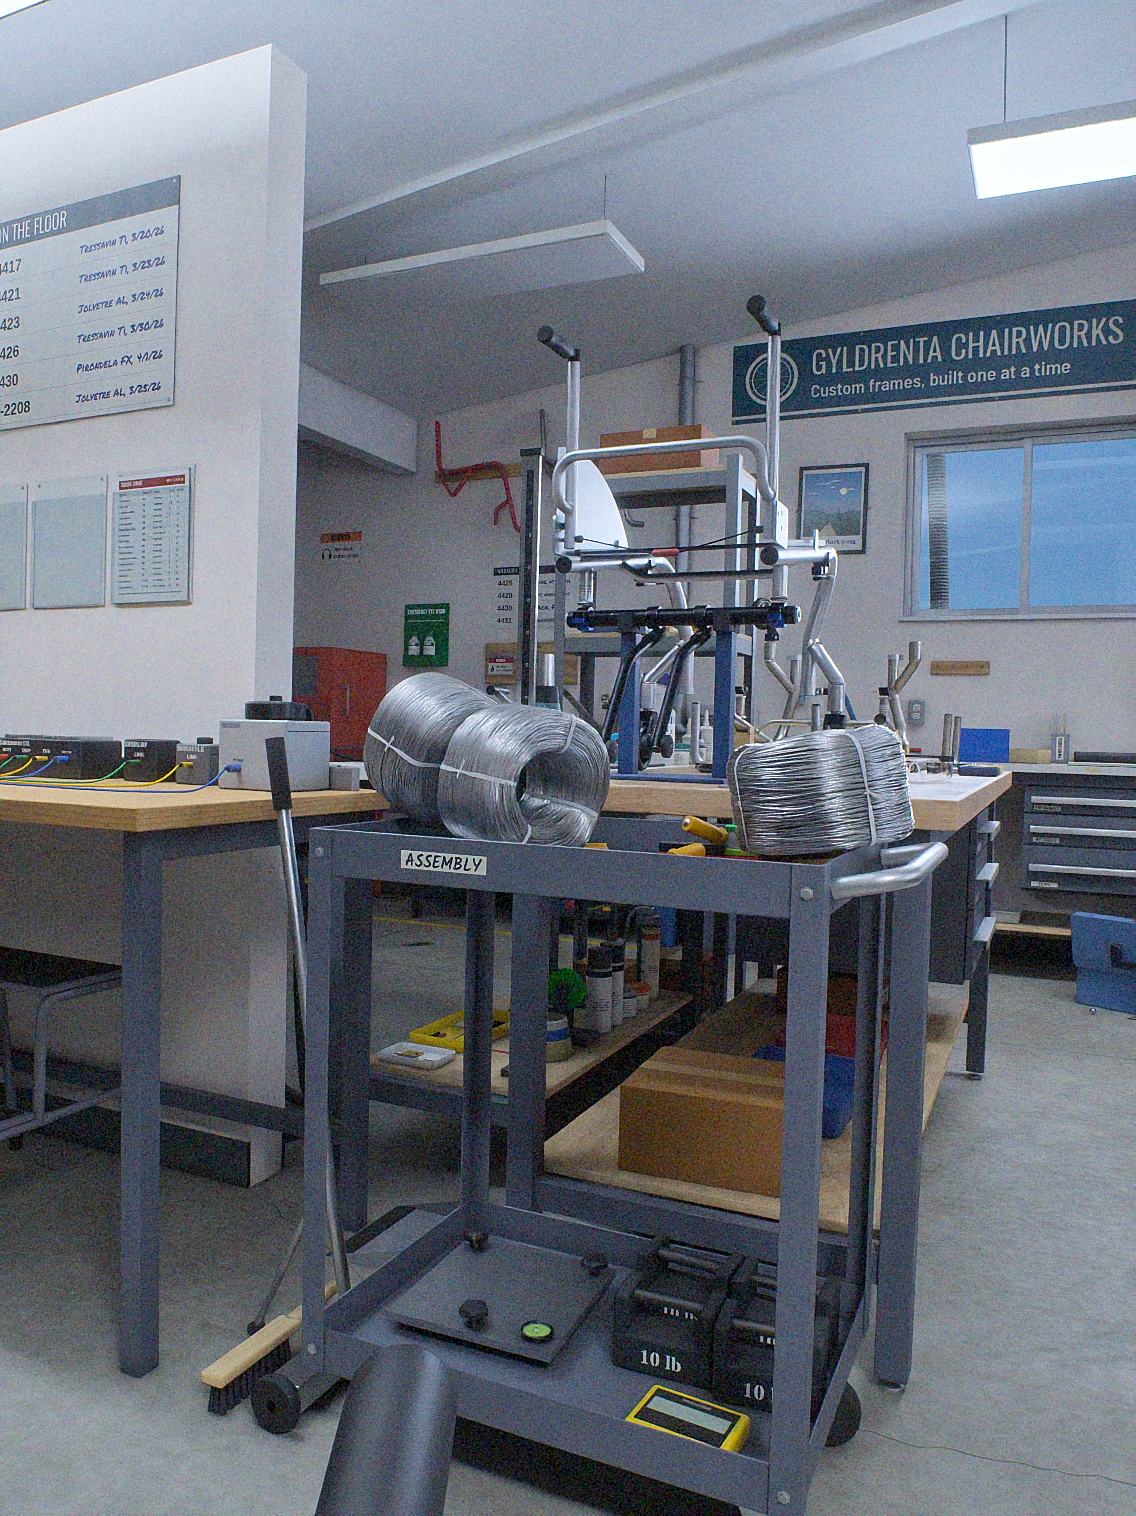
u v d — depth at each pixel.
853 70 3.405
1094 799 4.270
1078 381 4.833
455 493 6.102
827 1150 1.984
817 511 5.328
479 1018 1.812
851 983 2.877
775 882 1.152
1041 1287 1.940
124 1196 1.605
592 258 3.918
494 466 6.024
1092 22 3.246
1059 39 3.318
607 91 3.418
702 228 4.345
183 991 2.353
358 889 2.084
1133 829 4.243
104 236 2.423
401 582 6.349
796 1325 1.144
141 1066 1.588
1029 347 4.916
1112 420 4.847
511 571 6.042
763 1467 1.164
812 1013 1.134
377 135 3.546
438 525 6.240
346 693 6.017
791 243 4.530
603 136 3.595
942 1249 2.084
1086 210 4.426
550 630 5.951
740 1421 1.279
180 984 2.356
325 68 3.192
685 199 4.113
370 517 6.435
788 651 5.405
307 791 2.010
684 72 3.354
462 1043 2.523
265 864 2.309
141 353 2.378
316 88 3.280
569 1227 1.744
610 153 3.766
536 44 3.168
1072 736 4.869
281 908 2.361
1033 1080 3.152
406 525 6.330
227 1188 2.282
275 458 2.292
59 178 2.488
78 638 2.473
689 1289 1.546
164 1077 2.380
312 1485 1.383
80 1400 1.541
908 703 5.167
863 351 5.229
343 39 3.074
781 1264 1.150
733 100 3.453
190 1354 1.669
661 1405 1.306
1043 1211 2.262
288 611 2.349
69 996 2.085
